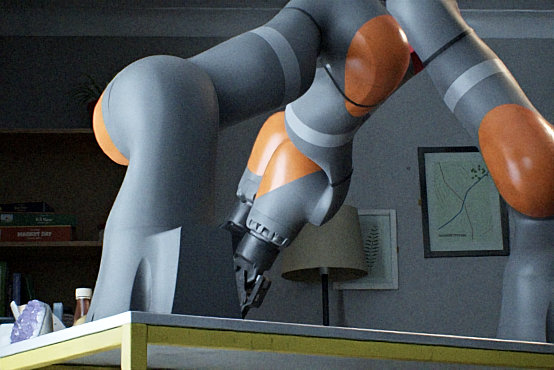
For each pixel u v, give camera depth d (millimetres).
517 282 2709
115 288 2180
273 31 2416
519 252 2748
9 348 2252
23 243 5065
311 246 5146
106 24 5567
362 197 5511
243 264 2843
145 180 2212
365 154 5551
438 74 2872
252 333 2069
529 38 5716
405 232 5494
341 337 2158
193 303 2133
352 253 5165
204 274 2154
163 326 1989
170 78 2235
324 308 5224
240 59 2379
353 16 2494
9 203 5151
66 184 5403
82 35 5559
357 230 5232
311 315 5391
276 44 2395
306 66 2419
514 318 2687
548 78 5684
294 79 2405
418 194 5532
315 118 2626
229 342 2044
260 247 2809
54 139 5242
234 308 2172
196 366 2458
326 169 2724
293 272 5368
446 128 5602
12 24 5537
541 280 2680
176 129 2214
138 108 2230
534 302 2671
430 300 5441
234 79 2381
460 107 2847
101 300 2191
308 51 2430
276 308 5386
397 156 5560
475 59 2845
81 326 2070
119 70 5547
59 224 5130
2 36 5539
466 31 2861
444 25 2851
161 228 2200
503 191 2753
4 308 5033
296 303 5397
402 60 2504
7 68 5512
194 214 2226
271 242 2818
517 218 2829
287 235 2810
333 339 2150
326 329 2144
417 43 2873
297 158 2792
